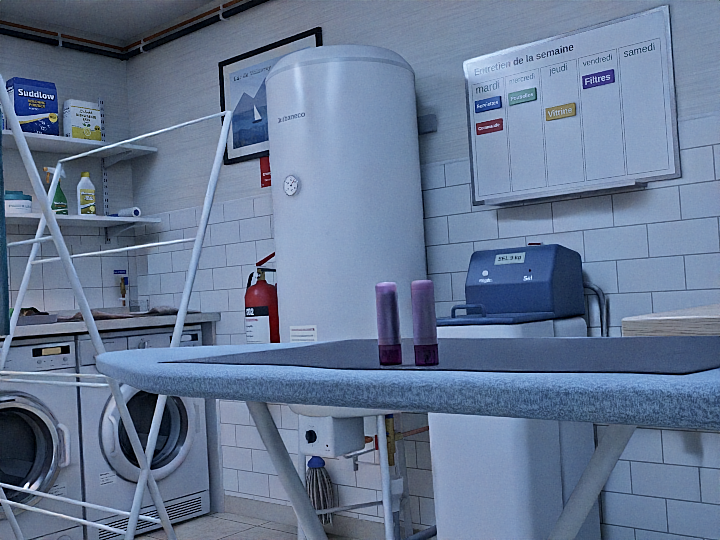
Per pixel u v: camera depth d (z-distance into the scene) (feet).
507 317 6.910
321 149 8.253
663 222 7.650
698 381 1.596
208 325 12.001
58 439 9.880
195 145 12.247
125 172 13.263
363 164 8.242
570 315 7.743
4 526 9.469
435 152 9.363
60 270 12.263
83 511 10.313
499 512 6.988
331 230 8.215
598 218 8.071
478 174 8.940
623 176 7.866
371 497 10.061
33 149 11.946
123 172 13.235
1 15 11.839
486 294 7.924
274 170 8.708
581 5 8.165
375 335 8.194
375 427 10.002
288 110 8.443
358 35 10.099
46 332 9.833
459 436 7.239
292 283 8.451
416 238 8.608
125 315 10.829
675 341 2.522
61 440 9.915
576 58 8.165
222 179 11.848
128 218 12.177
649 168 7.698
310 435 8.401
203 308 12.165
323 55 8.283
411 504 9.655
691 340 2.519
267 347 3.534
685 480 7.553
